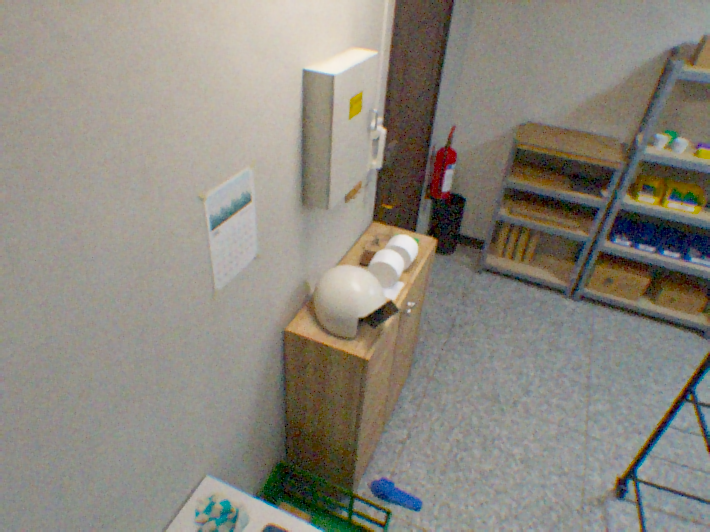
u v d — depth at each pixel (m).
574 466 2.600
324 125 1.499
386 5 1.864
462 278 3.879
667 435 2.803
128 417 1.151
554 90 3.371
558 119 3.456
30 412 0.889
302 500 2.319
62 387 0.940
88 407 1.020
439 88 2.997
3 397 0.829
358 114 1.652
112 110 0.863
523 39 3.286
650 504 2.461
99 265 0.936
